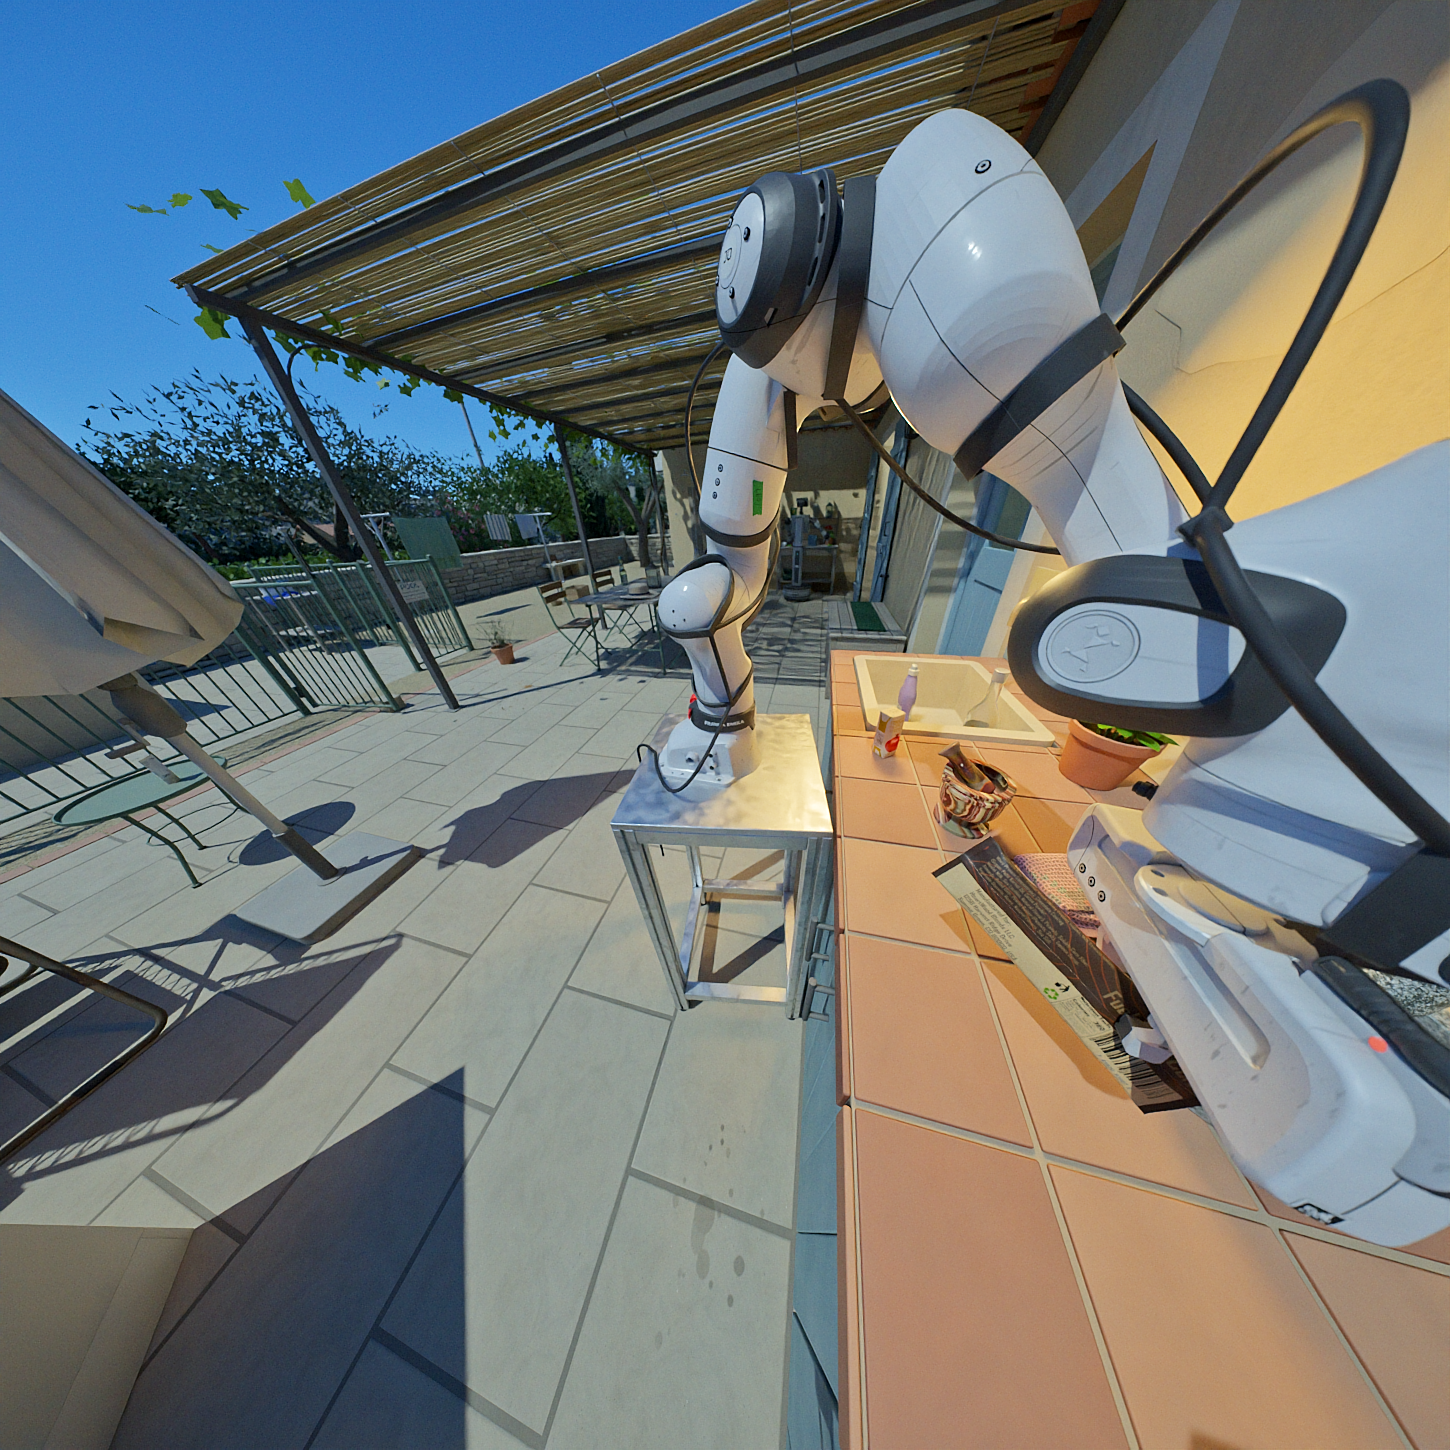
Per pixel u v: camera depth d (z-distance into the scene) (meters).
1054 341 0.185
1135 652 0.152
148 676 3.899
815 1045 0.685
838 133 1.180
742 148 1.213
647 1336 0.609
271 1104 0.885
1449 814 0.105
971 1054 0.318
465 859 1.572
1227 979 0.150
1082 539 0.244
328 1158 0.803
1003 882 0.252
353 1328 0.620
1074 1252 0.227
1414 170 0.370
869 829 0.560
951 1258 0.227
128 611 0.796
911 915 0.436
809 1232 0.515
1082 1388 0.188
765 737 0.792
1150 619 0.146
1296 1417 0.177
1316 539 0.118
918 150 0.193
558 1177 0.774
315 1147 0.819
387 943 1.248
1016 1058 0.313
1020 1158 0.263
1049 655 0.183
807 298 0.246
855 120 1.143
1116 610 0.155
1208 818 0.152
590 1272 0.668
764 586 0.520
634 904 1.360
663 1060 0.950
